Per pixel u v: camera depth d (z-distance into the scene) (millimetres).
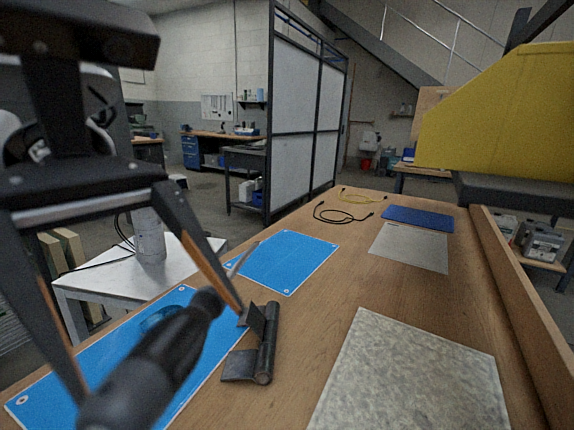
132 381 107
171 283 805
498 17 5041
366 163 6763
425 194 4770
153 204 229
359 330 472
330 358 419
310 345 441
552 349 367
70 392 116
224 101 5522
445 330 486
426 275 659
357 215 1053
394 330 475
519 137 265
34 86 161
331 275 641
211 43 5320
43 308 132
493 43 5184
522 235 2357
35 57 153
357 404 349
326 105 3864
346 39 6446
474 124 279
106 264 888
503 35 5081
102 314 1636
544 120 253
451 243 842
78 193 187
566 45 231
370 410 342
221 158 5462
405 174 2378
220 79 5476
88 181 187
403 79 6059
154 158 6248
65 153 193
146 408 104
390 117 6486
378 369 399
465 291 603
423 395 364
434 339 459
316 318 501
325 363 410
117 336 439
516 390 381
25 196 165
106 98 212
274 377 384
